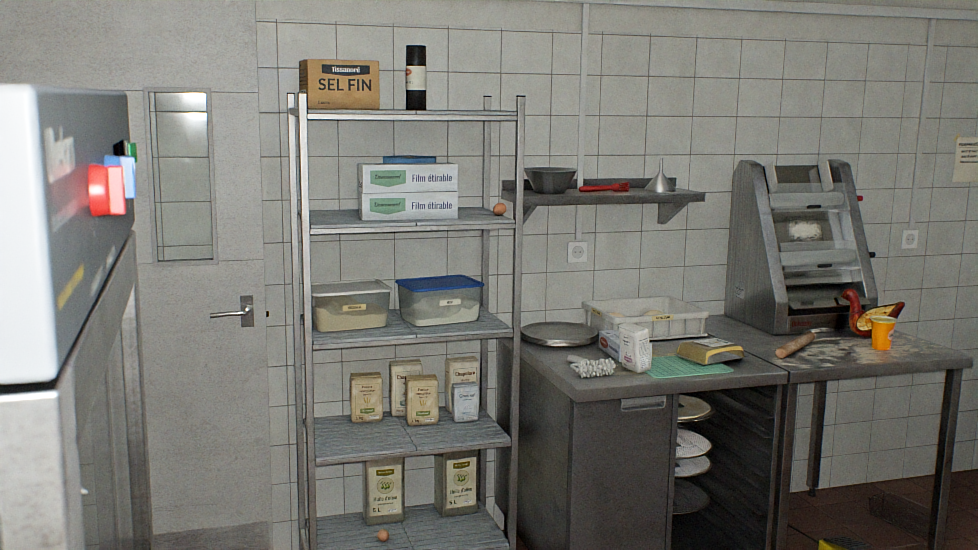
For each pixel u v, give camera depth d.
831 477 4.216
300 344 3.334
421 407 3.333
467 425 3.362
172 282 3.002
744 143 3.763
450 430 3.309
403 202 3.043
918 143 4.002
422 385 3.319
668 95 3.623
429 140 3.372
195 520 3.170
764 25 3.691
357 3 3.207
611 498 2.964
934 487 3.410
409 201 3.047
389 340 3.042
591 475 2.926
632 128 3.603
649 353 2.999
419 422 3.345
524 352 3.283
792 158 3.844
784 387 3.115
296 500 3.475
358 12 3.213
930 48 3.928
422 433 3.275
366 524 3.435
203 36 2.893
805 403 4.096
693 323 3.463
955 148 4.081
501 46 3.389
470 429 3.321
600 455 2.922
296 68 3.188
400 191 3.032
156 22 2.846
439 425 3.358
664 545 3.059
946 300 4.225
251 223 3.042
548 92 3.474
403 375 3.412
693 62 3.628
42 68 2.777
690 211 3.747
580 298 3.673
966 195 4.148
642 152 3.635
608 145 3.586
